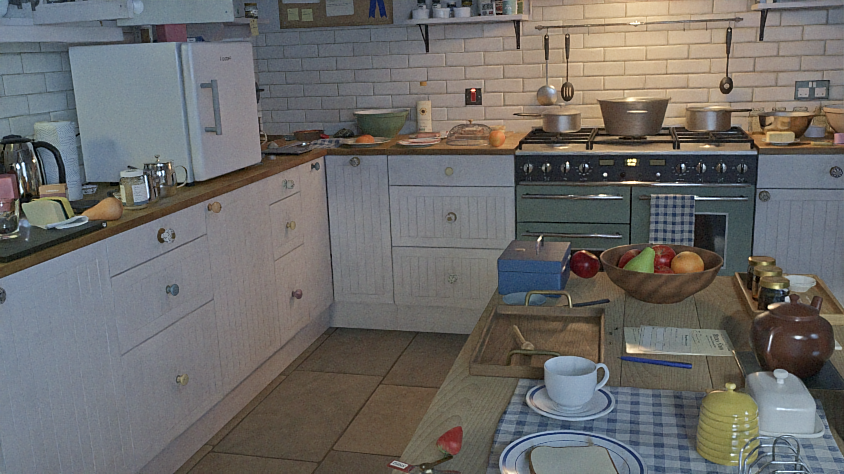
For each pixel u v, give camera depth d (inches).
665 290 71.88
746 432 45.71
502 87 162.47
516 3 151.64
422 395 128.38
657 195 133.92
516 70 160.99
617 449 47.38
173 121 110.46
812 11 145.51
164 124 110.91
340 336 155.93
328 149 149.55
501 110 163.61
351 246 153.90
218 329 113.87
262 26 172.45
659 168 135.04
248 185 121.64
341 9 166.60
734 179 132.50
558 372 55.13
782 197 132.61
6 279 75.15
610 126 143.65
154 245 98.19
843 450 47.63
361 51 167.94
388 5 164.08
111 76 111.20
